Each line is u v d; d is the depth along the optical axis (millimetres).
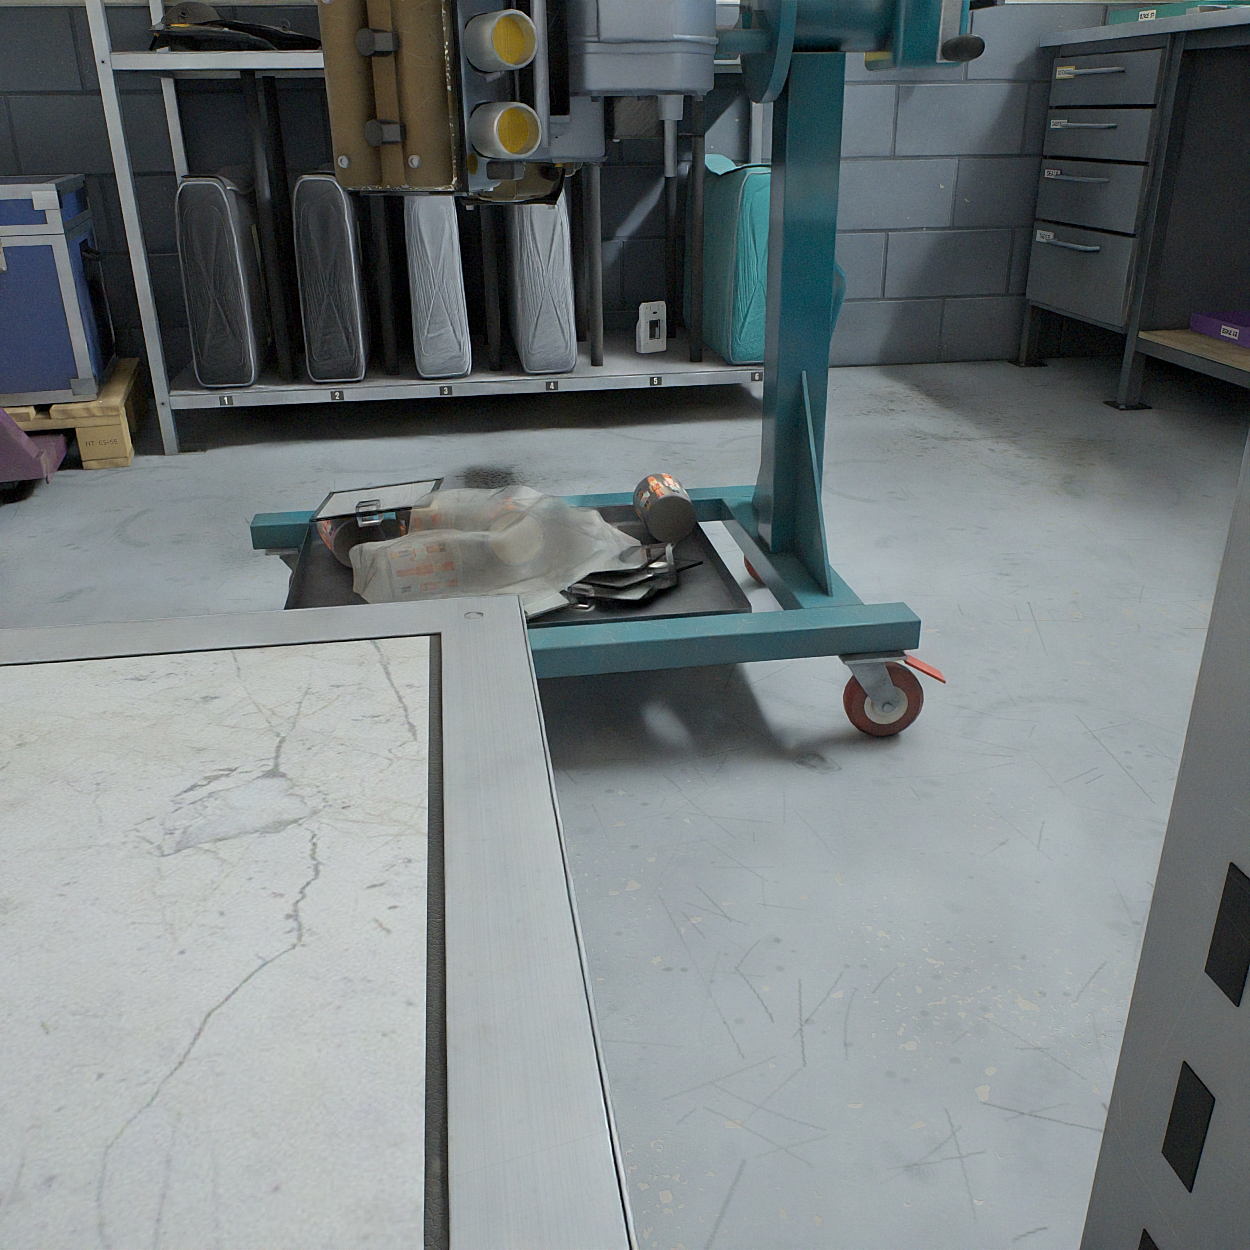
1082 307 3192
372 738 331
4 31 2939
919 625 1404
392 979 239
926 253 3508
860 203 3421
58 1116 207
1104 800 1338
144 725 340
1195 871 179
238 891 266
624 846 1268
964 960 1090
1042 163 3348
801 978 1071
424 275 2710
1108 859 1233
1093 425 2911
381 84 1185
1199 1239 185
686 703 1572
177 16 2675
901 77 3298
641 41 1221
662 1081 959
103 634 401
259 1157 198
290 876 271
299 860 277
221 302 2665
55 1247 183
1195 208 2930
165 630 404
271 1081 214
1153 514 2271
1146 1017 196
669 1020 1024
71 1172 196
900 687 1445
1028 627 1786
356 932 252
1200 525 2208
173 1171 196
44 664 379
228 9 2991
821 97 1389
